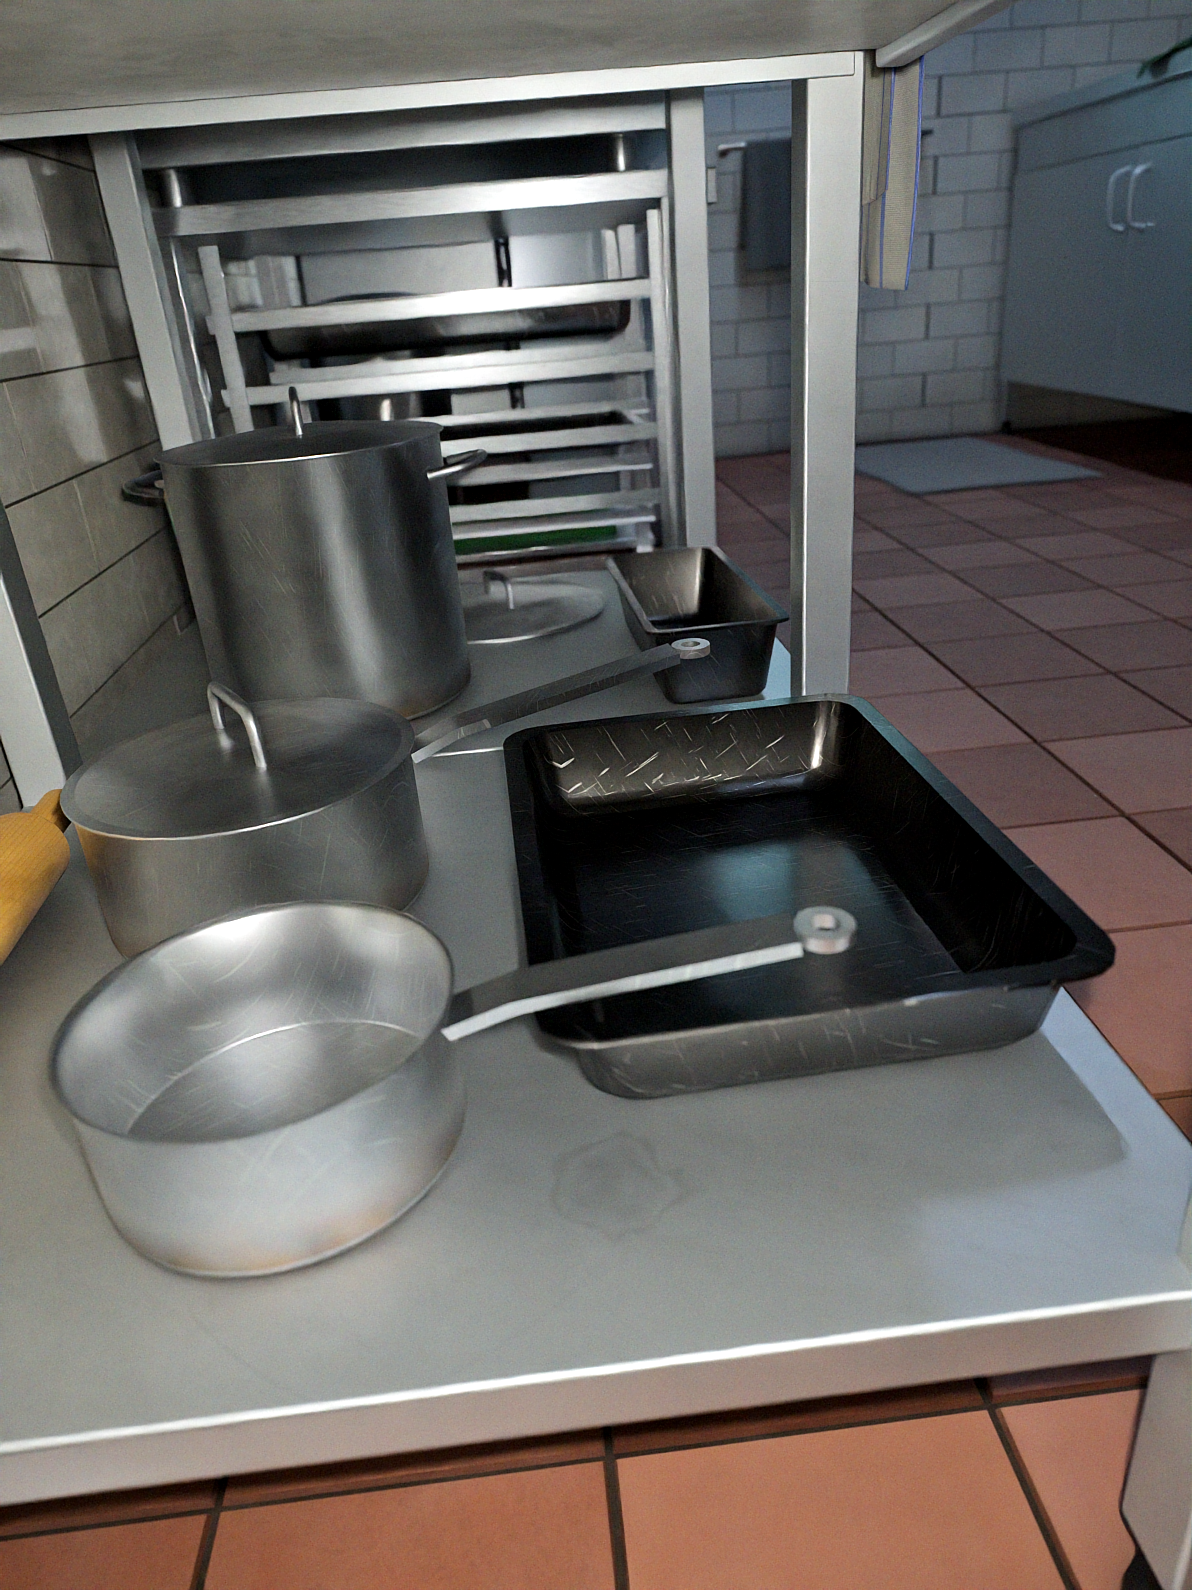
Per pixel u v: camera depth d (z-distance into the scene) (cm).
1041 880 52.7
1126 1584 47.0
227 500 85.2
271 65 57.1
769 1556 50.1
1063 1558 49.3
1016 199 315.0
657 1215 43.3
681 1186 44.6
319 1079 51.7
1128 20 306.6
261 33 50.3
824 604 84.0
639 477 182.1
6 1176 48.1
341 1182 41.2
